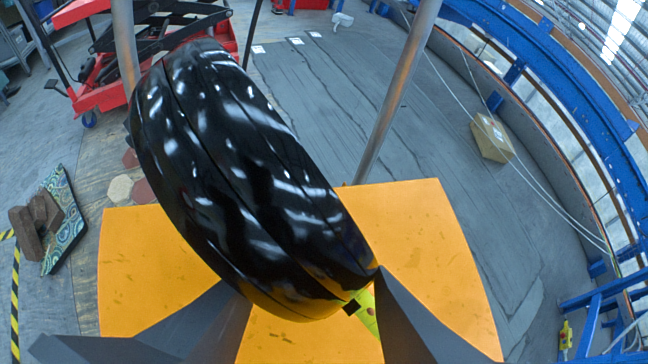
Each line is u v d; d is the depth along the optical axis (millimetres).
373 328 126
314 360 182
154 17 828
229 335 63
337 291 62
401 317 68
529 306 820
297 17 1822
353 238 57
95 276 496
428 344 53
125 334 138
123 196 672
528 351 687
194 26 762
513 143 1564
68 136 700
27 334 230
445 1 1138
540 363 649
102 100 699
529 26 751
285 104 1125
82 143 717
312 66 1364
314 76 1312
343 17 1848
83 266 490
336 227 53
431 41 2099
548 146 926
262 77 1208
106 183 680
